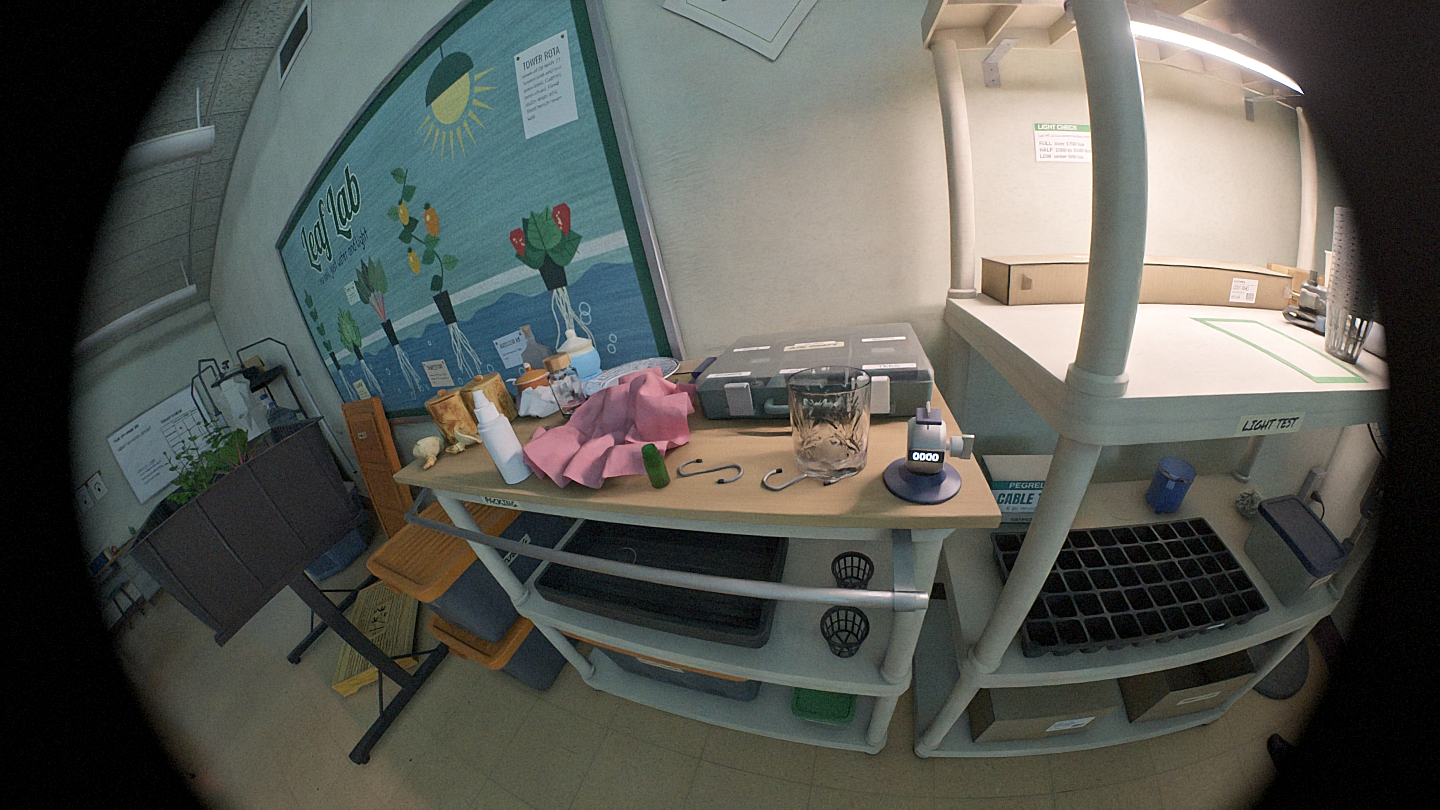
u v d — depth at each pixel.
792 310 0.749
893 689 0.484
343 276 1.114
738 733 0.830
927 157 0.532
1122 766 0.436
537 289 0.883
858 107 0.522
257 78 0.661
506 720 0.907
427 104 0.676
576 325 0.906
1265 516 0.301
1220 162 0.303
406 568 0.752
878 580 0.671
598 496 0.393
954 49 0.361
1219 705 0.352
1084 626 0.378
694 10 0.486
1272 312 0.262
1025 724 0.514
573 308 0.882
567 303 0.880
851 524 0.298
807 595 0.298
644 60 0.559
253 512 0.586
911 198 0.576
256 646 1.081
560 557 0.397
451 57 0.597
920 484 0.293
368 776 0.656
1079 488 0.255
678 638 0.643
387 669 0.892
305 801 0.486
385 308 1.116
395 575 0.722
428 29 0.568
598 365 0.843
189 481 0.521
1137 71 0.107
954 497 0.282
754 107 0.567
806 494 0.330
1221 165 0.305
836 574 0.633
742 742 0.806
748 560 0.751
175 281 1.476
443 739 0.829
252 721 0.682
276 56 0.625
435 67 0.616
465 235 0.858
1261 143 0.223
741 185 0.649
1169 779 0.335
